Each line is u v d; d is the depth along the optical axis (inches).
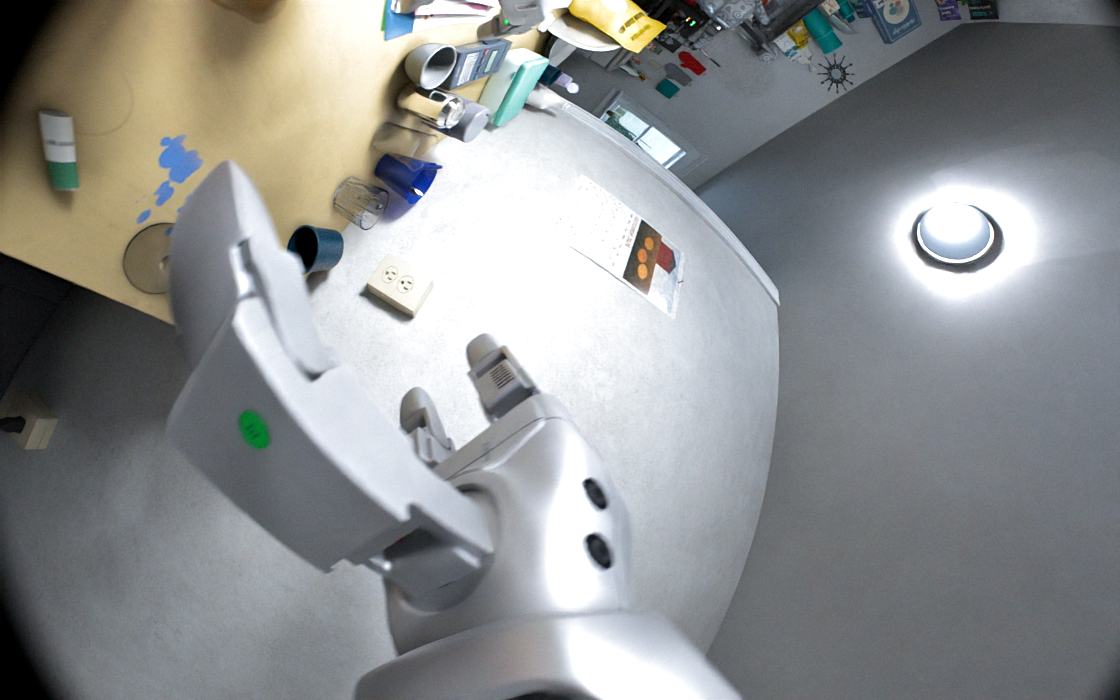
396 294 16.31
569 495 2.10
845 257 37.70
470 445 3.33
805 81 45.01
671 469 26.95
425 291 17.50
